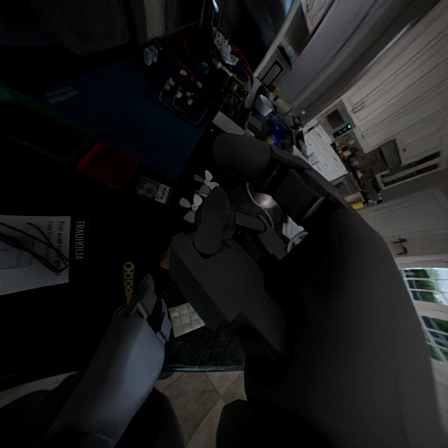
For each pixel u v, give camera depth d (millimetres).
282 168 86
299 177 75
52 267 229
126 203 376
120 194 371
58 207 280
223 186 595
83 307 268
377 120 2196
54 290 248
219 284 51
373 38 1774
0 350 212
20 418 110
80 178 317
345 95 1855
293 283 62
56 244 261
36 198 263
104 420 93
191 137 561
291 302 59
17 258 231
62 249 266
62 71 360
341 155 2889
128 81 453
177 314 375
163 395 306
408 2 1641
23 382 223
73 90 348
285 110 1318
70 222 284
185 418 966
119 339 122
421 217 2643
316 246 61
